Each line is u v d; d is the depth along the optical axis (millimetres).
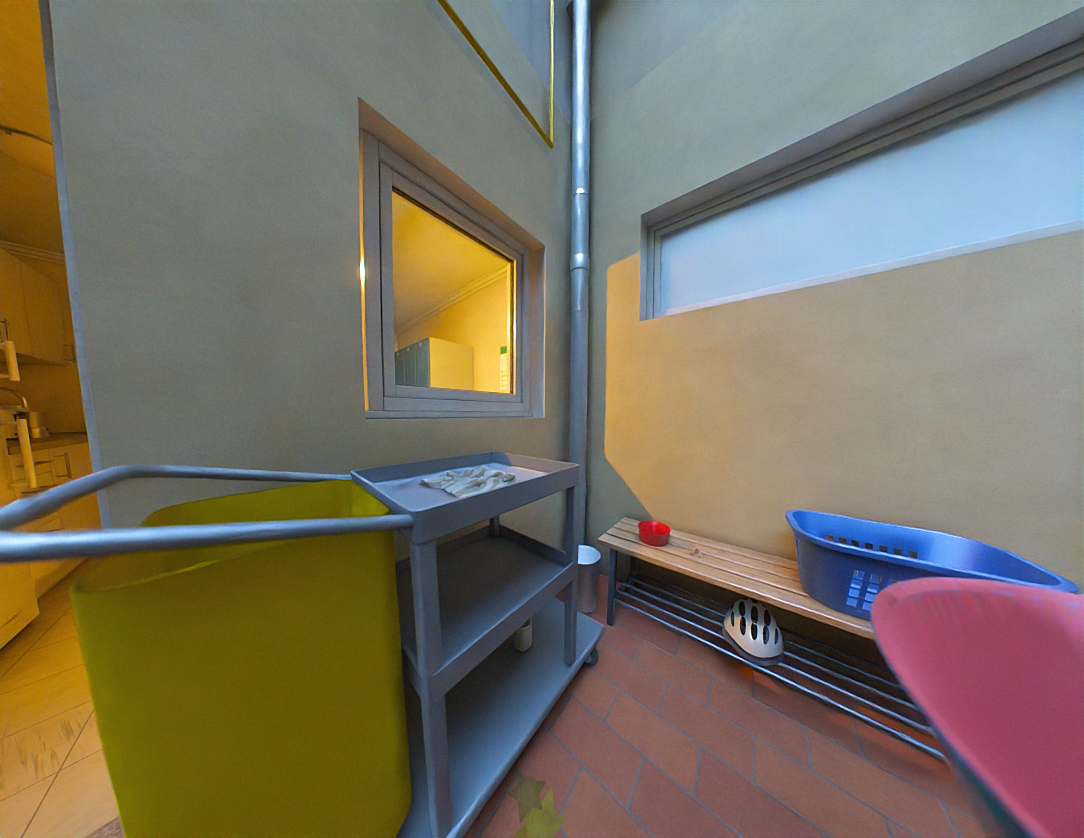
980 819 158
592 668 1010
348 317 729
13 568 1035
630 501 1487
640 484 1443
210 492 544
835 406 925
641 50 1267
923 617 271
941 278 750
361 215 815
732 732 785
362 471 719
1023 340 669
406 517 415
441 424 986
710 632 1019
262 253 583
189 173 492
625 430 1482
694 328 1217
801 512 954
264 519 538
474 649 523
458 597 726
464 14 931
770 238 1105
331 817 370
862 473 890
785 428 1024
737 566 988
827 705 852
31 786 622
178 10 463
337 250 695
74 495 278
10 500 1052
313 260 657
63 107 388
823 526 920
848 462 911
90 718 776
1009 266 674
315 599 347
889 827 581
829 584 744
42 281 1768
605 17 1376
